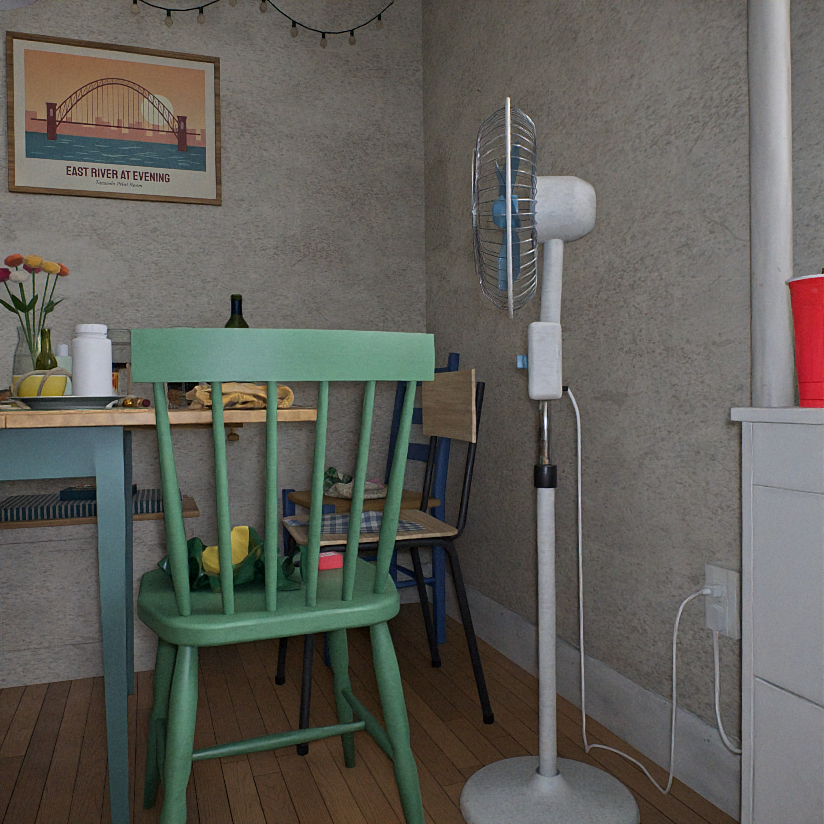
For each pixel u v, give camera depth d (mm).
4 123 2267
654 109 1495
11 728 1717
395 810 1362
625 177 1591
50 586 1994
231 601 1071
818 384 890
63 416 1198
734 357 1306
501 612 2184
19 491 2296
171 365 974
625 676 1615
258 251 2533
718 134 1330
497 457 2205
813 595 866
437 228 2617
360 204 2652
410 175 2714
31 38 2269
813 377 894
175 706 1045
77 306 2345
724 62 1311
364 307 2662
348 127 2633
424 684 1959
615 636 1659
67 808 1377
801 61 1156
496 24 2151
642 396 1553
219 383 993
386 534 1155
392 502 1147
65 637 2008
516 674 2019
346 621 1101
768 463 927
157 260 2424
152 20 2406
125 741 1286
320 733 1286
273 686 1958
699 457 1395
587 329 1742
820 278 877
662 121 1473
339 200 2626
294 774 1498
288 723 1734
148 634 2080
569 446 1827
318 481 1065
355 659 2153
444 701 1848
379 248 2678
